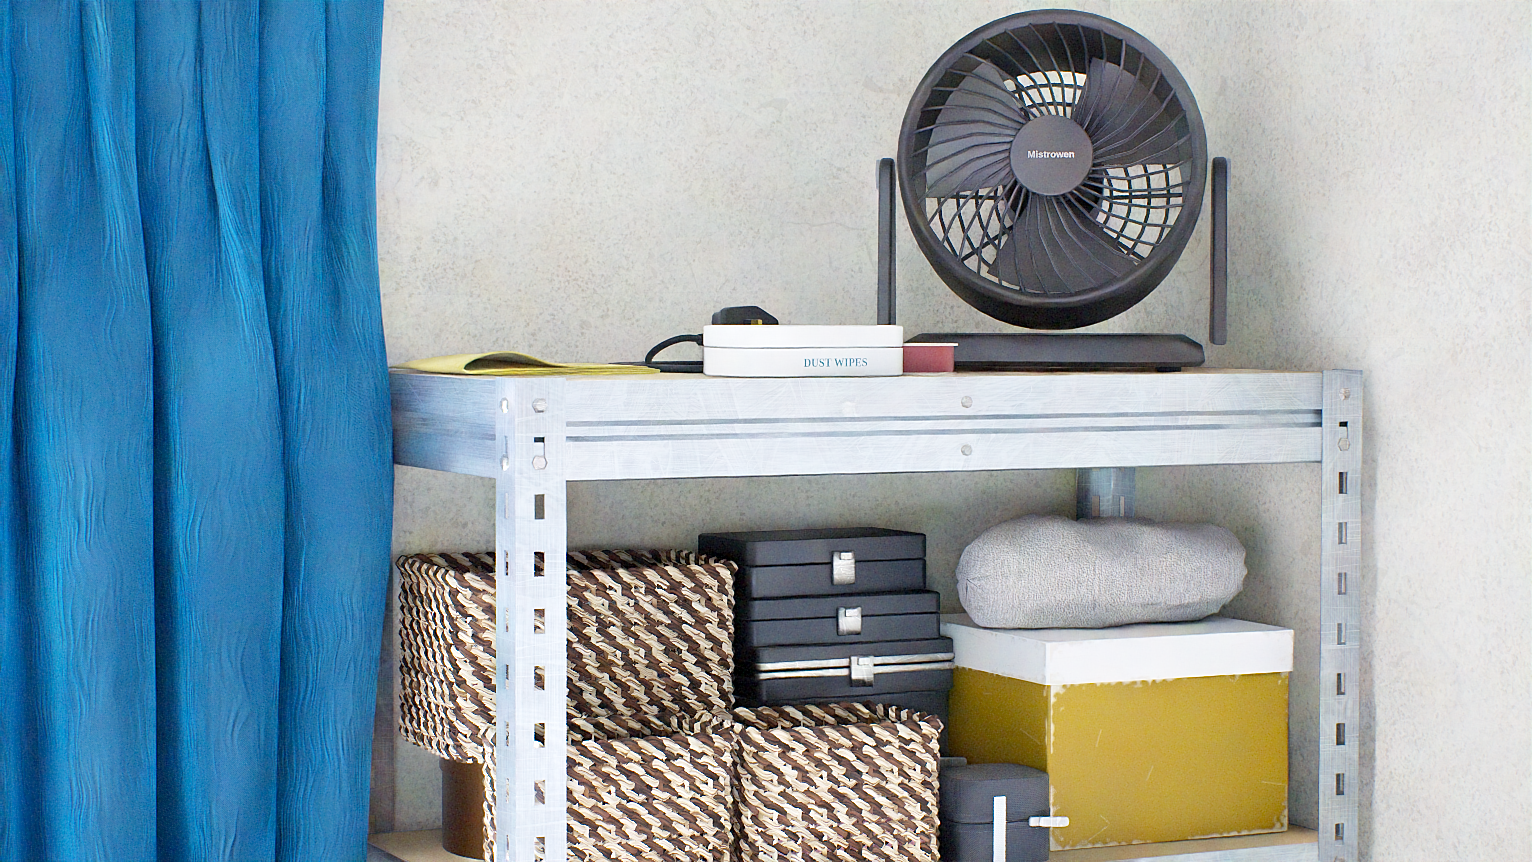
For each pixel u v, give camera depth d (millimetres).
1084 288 2390
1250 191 2514
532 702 2067
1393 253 2348
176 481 2215
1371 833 2386
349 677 2242
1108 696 2327
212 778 2208
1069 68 2494
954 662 2413
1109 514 2670
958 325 2645
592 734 2236
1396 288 2346
